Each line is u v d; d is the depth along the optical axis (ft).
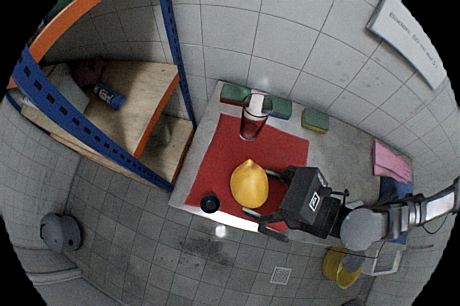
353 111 1.694
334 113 1.868
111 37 1.513
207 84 2.132
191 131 3.138
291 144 1.781
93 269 3.540
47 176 3.162
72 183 4.309
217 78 1.979
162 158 2.955
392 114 1.402
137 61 1.895
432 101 0.830
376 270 3.168
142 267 3.780
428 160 1.589
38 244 2.480
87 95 1.722
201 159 1.694
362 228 0.575
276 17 1.053
